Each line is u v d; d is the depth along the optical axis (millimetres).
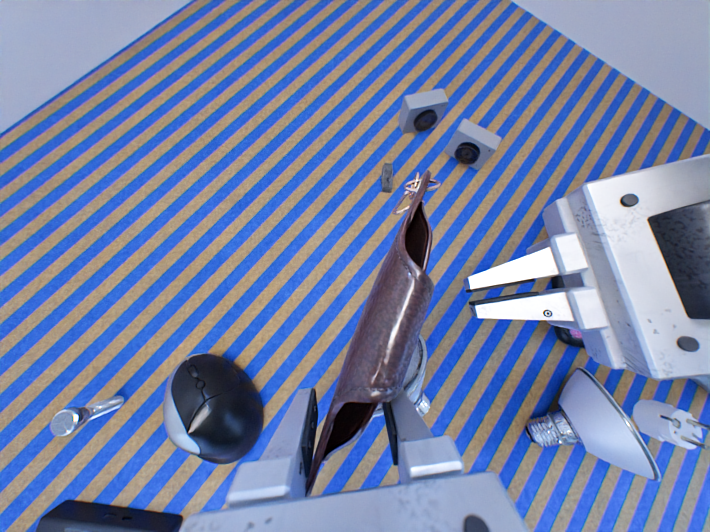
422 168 332
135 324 265
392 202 318
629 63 383
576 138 362
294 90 342
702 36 324
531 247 140
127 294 270
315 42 363
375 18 381
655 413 265
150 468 239
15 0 251
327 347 275
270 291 283
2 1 245
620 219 108
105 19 306
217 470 243
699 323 96
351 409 144
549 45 397
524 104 368
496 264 311
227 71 341
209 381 221
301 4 376
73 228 281
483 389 278
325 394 264
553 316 116
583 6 368
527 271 122
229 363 250
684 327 97
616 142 366
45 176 291
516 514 61
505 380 282
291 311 280
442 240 312
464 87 366
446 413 269
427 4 396
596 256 115
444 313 293
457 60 376
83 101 315
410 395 192
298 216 304
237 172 310
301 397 120
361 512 64
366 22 378
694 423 248
